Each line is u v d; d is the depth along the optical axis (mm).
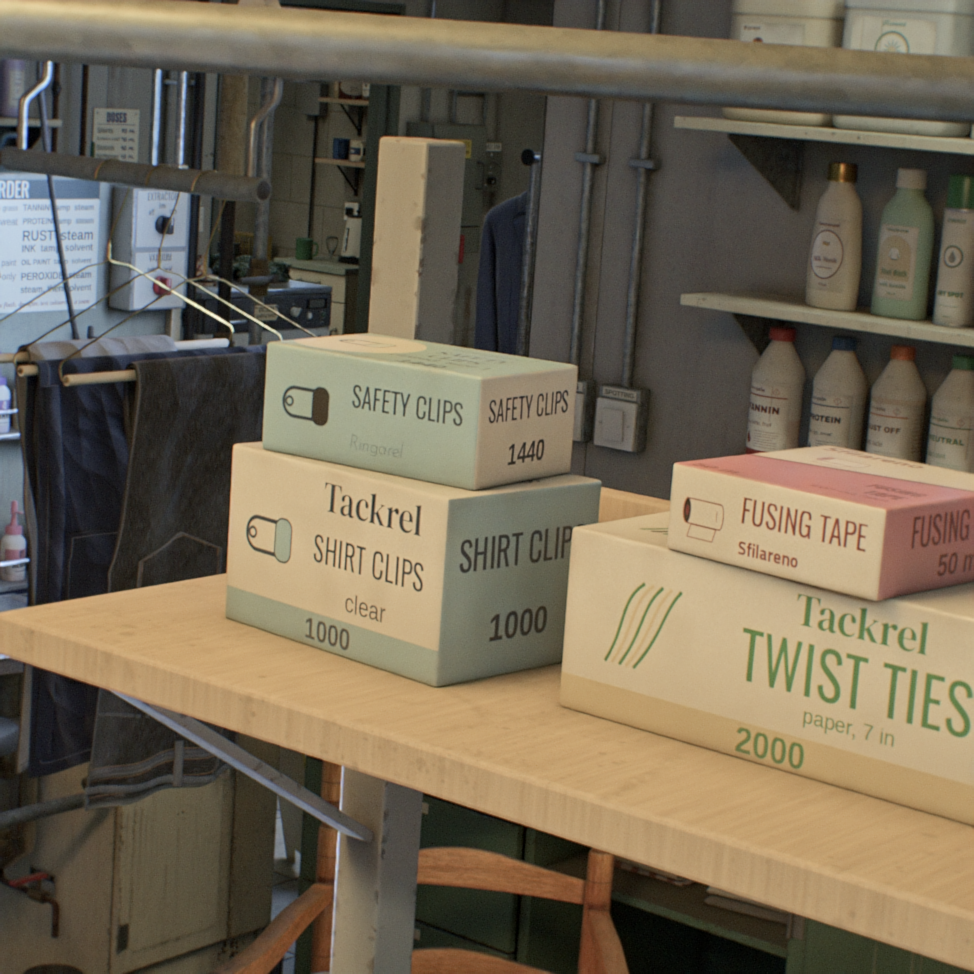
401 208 1119
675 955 4209
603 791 806
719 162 4115
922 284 3766
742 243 4102
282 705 889
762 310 3848
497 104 9441
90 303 4281
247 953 3248
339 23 1162
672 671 869
